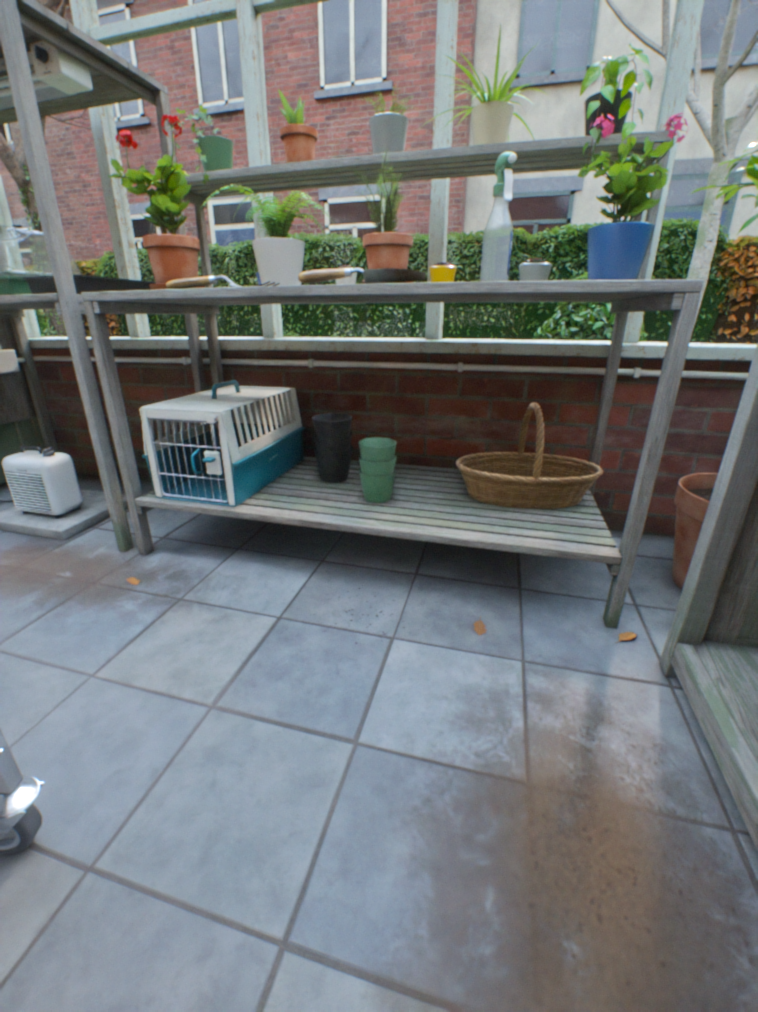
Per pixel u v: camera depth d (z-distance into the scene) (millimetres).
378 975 512
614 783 727
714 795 706
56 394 2061
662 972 508
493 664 987
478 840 648
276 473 1522
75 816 678
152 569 1360
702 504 1113
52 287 1310
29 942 535
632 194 965
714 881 593
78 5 1448
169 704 884
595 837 650
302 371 1699
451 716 858
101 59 1208
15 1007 480
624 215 1004
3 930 544
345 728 833
